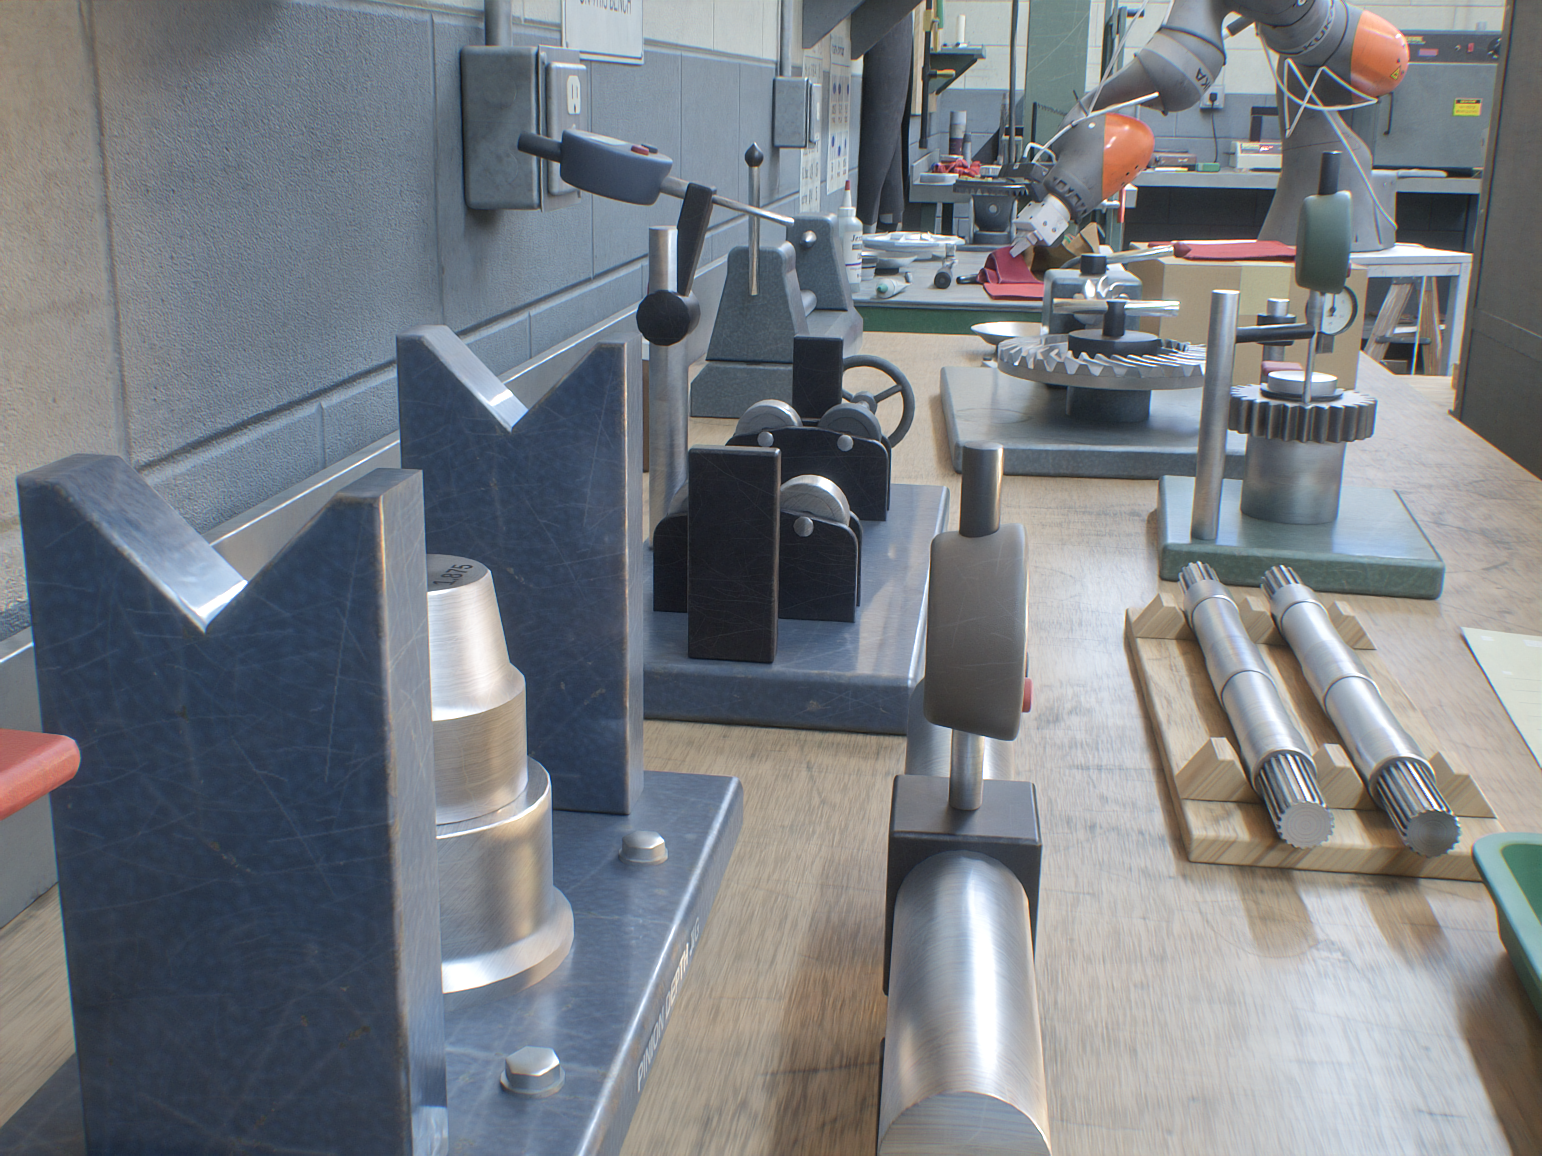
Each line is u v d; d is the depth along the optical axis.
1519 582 1.028
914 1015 0.390
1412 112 7.455
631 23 1.563
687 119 1.869
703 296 1.845
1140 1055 0.510
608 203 1.522
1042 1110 0.363
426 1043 0.396
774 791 0.699
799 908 0.599
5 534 0.619
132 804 0.374
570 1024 0.476
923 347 1.955
